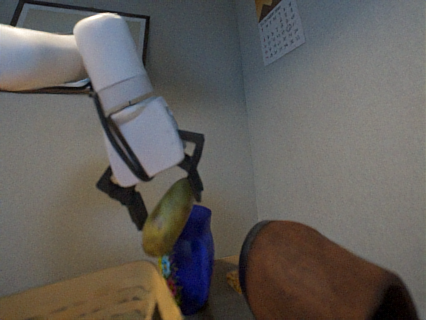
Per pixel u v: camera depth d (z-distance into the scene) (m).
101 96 0.281
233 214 0.976
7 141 0.826
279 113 0.913
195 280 0.320
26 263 0.720
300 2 0.842
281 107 0.903
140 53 1.115
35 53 0.239
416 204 0.444
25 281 0.705
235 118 1.161
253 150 1.095
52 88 0.316
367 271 0.206
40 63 0.242
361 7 0.596
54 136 0.879
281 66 0.926
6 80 0.234
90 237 0.795
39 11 1.035
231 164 1.060
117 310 0.255
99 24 0.284
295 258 0.241
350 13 0.627
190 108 1.103
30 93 0.910
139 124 0.287
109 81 0.277
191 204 0.306
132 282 0.269
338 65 0.652
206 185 0.987
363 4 0.591
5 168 0.795
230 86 1.227
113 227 0.827
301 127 0.781
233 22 1.420
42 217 0.775
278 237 0.274
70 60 0.285
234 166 1.060
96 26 0.282
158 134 0.290
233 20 1.427
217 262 0.451
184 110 1.090
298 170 0.777
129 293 0.265
